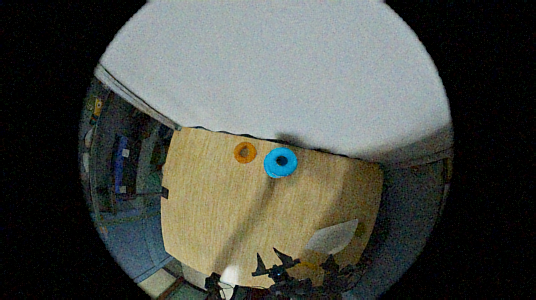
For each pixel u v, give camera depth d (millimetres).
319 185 455
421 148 129
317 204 436
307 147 471
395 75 58
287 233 408
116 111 253
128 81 115
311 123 281
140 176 384
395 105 104
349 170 467
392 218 502
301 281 162
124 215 241
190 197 439
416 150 159
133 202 338
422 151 144
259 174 468
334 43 78
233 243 393
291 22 66
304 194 448
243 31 82
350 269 161
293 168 325
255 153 459
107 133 201
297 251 381
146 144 428
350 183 453
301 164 477
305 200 442
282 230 412
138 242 264
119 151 247
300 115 267
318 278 314
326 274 203
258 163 478
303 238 399
